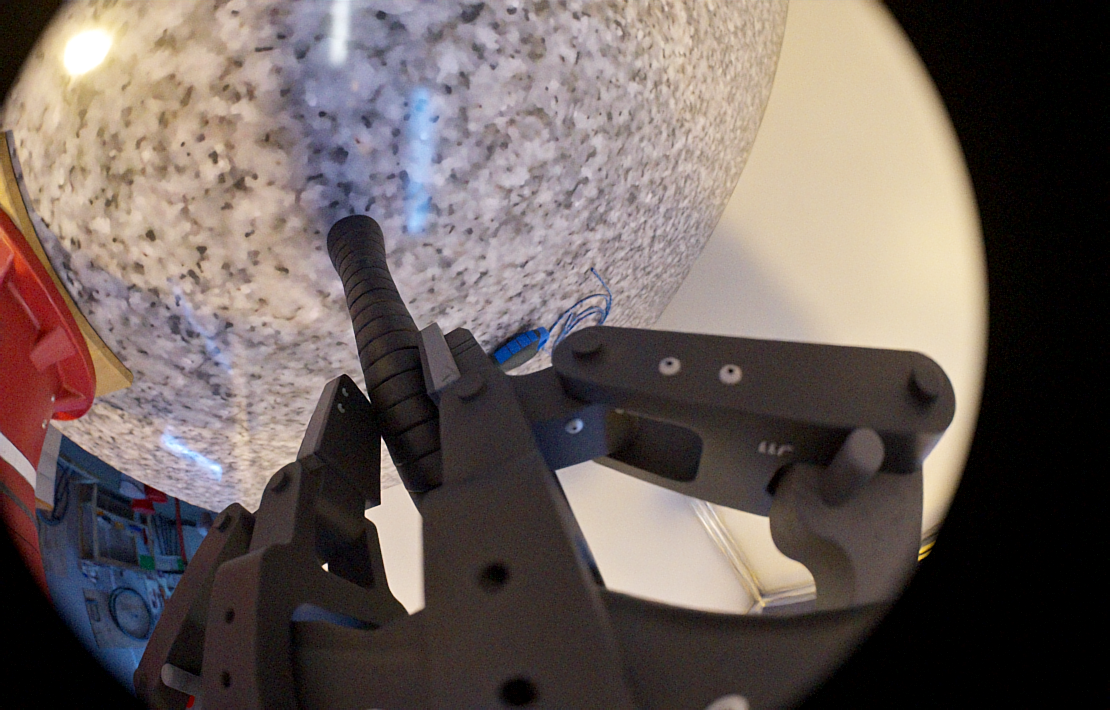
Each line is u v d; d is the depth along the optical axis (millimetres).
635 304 443
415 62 98
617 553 450
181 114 59
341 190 127
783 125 220
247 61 62
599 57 125
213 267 113
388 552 434
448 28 90
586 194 209
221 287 122
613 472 603
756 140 280
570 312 337
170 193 77
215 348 142
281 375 189
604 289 341
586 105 150
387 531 467
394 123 116
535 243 223
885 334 121
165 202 77
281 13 54
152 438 146
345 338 198
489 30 97
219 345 143
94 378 74
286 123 91
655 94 160
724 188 335
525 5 90
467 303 235
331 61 81
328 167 116
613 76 138
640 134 186
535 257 235
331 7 63
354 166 122
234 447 216
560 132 158
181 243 94
